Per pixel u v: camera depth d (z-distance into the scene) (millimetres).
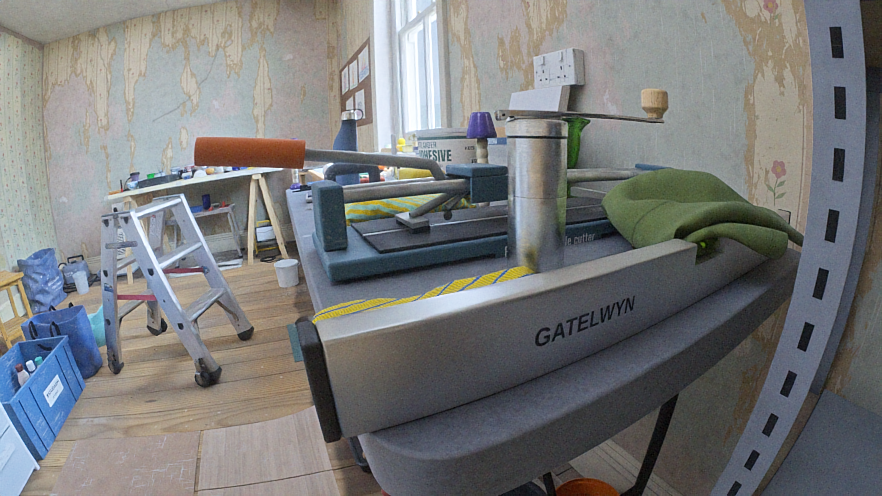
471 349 175
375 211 534
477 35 1139
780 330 436
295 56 3280
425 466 151
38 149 2185
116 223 1200
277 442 1096
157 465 888
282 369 1536
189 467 916
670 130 600
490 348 179
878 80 212
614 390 185
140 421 1078
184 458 949
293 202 895
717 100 491
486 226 438
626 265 213
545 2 817
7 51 1468
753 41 391
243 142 337
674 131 592
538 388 192
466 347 173
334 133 3654
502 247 410
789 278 321
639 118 306
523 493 696
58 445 813
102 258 1221
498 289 189
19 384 930
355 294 328
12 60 1560
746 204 277
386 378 159
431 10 1692
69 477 699
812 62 135
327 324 158
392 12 2123
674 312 253
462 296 183
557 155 295
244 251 3436
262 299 2298
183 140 3036
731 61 442
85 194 2665
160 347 1641
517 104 930
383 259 359
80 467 759
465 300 178
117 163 2770
